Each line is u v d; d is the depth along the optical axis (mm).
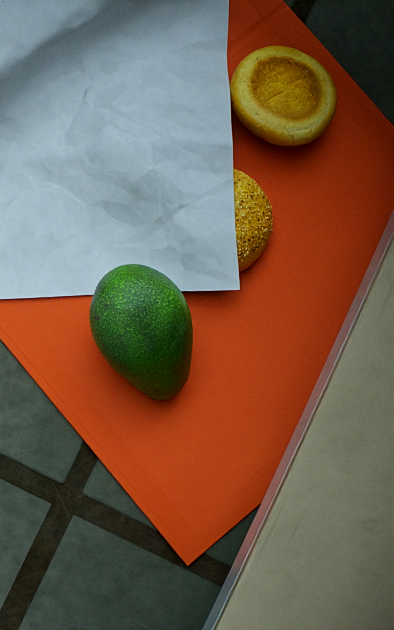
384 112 930
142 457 898
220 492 897
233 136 923
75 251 911
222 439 901
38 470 899
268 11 933
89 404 901
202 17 929
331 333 910
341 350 694
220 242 880
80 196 906
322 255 915
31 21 858
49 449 899
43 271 909
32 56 867
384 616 670
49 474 898
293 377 906
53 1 861
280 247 915
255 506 896
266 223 891
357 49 935
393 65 934
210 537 893
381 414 681
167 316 835
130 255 909
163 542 897
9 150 917
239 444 900
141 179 886
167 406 902
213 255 885
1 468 900
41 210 912
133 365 849
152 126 882
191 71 910
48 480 900
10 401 902
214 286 891
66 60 908
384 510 676
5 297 903
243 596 670
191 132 880
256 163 921
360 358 684
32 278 908
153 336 834
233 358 906
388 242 705
